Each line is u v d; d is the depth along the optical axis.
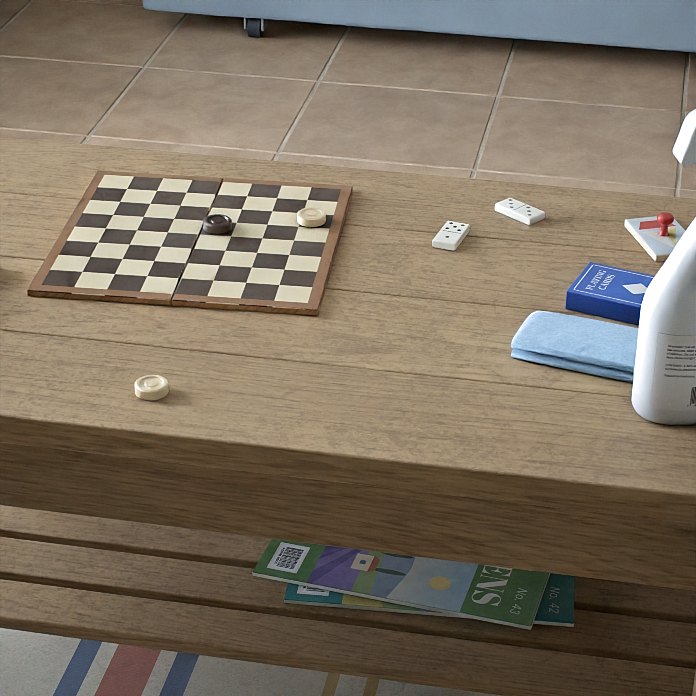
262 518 1.538
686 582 1.488
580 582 1.755
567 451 1.444
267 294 1.654
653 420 1.478
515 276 1.706
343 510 1.518
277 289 1.663
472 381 1.537
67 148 1.954
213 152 3.037
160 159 1.932
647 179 2.964
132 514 1.563
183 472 1.530
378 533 1.523
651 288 1.441
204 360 1.563
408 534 1.518
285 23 3.594
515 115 3.194
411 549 1.525
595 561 1.495
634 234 1.779
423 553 1.524
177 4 3.497
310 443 1.450
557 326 1.578
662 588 1.748
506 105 3.234
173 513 1.554
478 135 3.114
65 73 3.345
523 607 1.704
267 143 3.073
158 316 1.630
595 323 1.584
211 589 1.738
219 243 1.744
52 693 1.838
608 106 3.237
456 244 1.750
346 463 1.440
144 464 1.534
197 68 3.374
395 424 1.476
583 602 1.728
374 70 3.376
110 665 1.877
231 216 1.796
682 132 1.379
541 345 1.555
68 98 3.238
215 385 1.526
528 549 1.502
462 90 3.295
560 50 3.481
